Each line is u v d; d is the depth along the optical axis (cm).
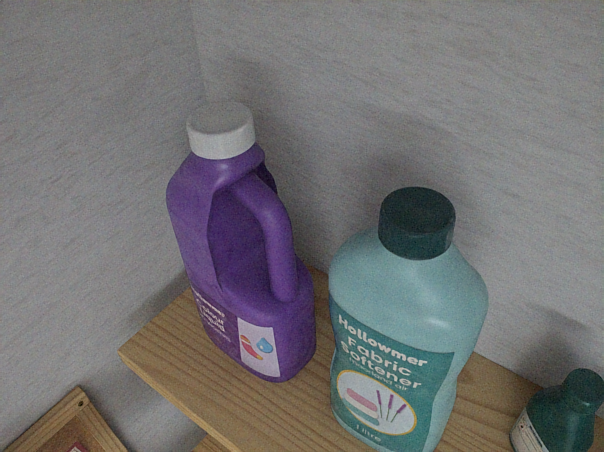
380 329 33.3
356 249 33.6
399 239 29.2
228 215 41.3
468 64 35.5
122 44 45.1
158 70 49.8
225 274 44.4
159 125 53.0
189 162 38.7
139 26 45.8
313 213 57.2
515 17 31.3
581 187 35.4
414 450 43.1
